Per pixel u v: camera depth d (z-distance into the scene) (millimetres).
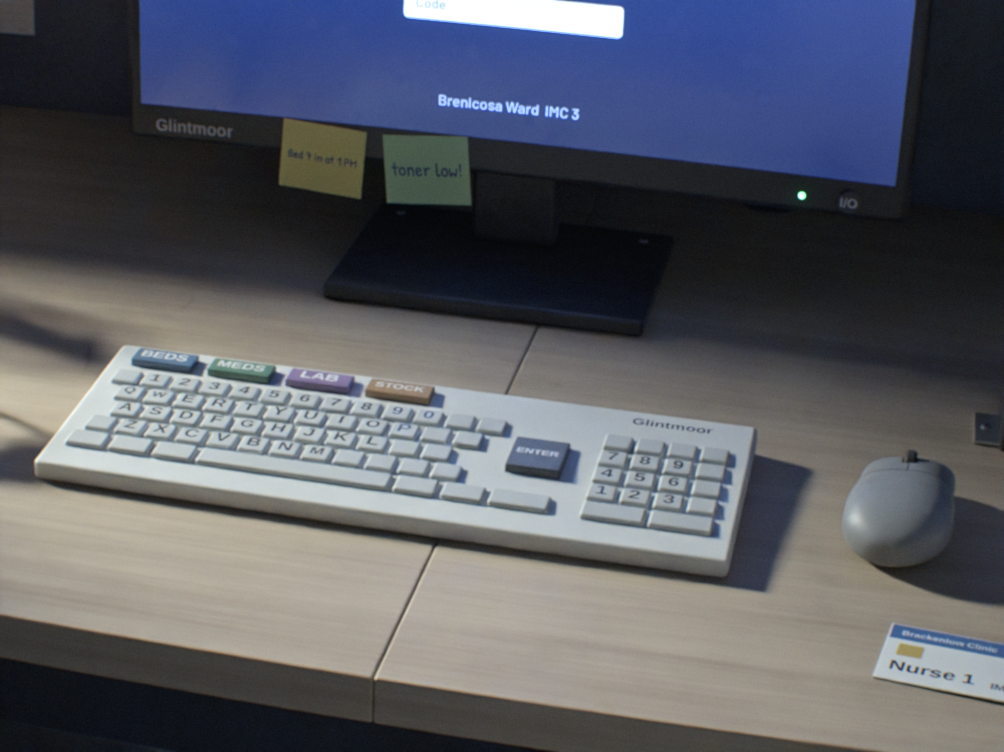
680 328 1437
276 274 1492
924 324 1460
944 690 1056
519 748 1972
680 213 1625
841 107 1393
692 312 1462
